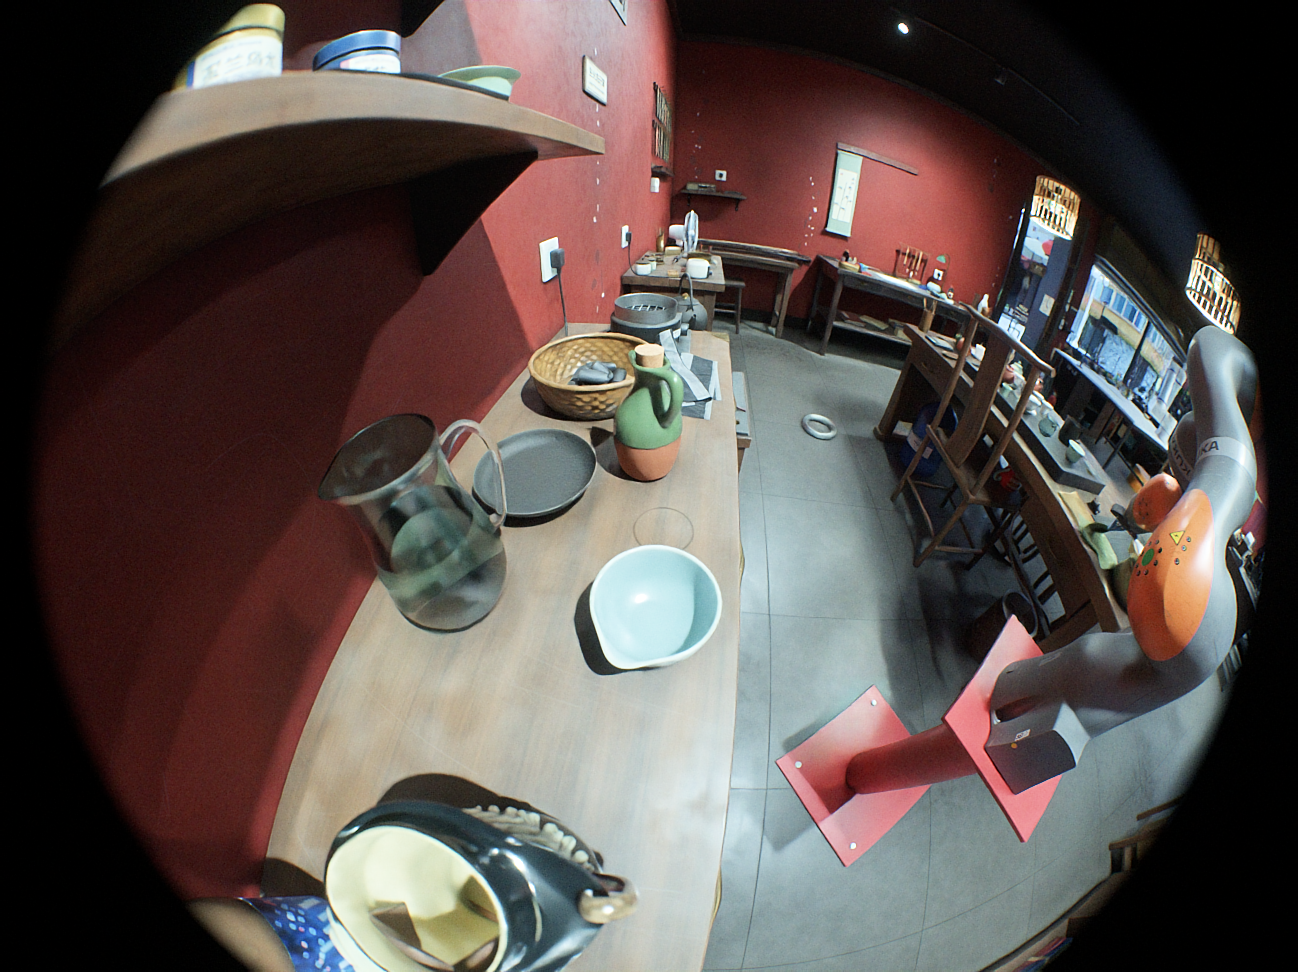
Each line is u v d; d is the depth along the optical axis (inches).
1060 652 11.54
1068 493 25.44
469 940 3.28
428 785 8.01
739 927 19.15
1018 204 63.71
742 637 45.78
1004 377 40.14
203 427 5.13
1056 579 24.19
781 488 65.88
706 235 110.90
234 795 3.86
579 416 21.19
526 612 13.01
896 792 28.03
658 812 8.22
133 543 2.81
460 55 8.39
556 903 3.82
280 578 8.35
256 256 5.36
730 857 25.82
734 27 49.25
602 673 11.51
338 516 11.27
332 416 10.43
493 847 4.33
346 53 2.26
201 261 3.54
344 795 6.87
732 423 21.85
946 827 22.72
